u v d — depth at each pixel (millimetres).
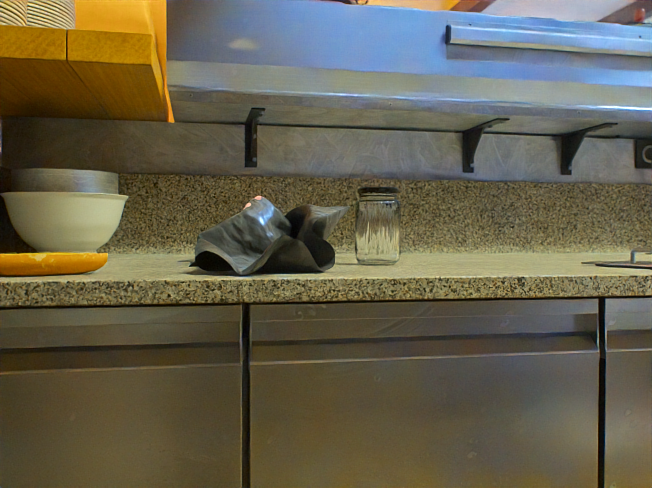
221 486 803
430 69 1427
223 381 801
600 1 4985
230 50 1340
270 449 814
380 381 842
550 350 891
